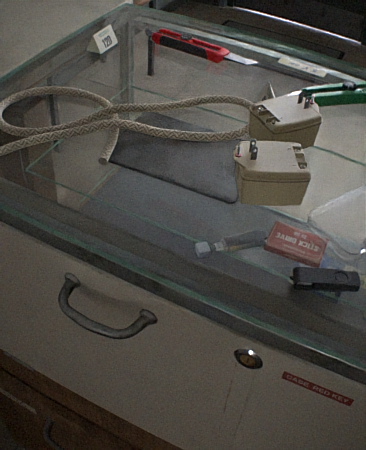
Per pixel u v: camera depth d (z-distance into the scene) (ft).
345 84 2.472
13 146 2.097
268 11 10.848
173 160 3.011
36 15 3.130
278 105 2.153
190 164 2.992
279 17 10.822
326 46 10.069
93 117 2.223
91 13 3.149
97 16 3.118
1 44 2.833
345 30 10.270
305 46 9.936
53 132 2.163
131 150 3.061
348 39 10.394
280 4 10.612
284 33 10.350
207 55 2.702
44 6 3.239
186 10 10.935
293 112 2.122
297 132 2.105
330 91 2.494
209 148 3.105
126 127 2.185
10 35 2.918
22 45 2.819
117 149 3.063
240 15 10.885
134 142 3.116
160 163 2.987
